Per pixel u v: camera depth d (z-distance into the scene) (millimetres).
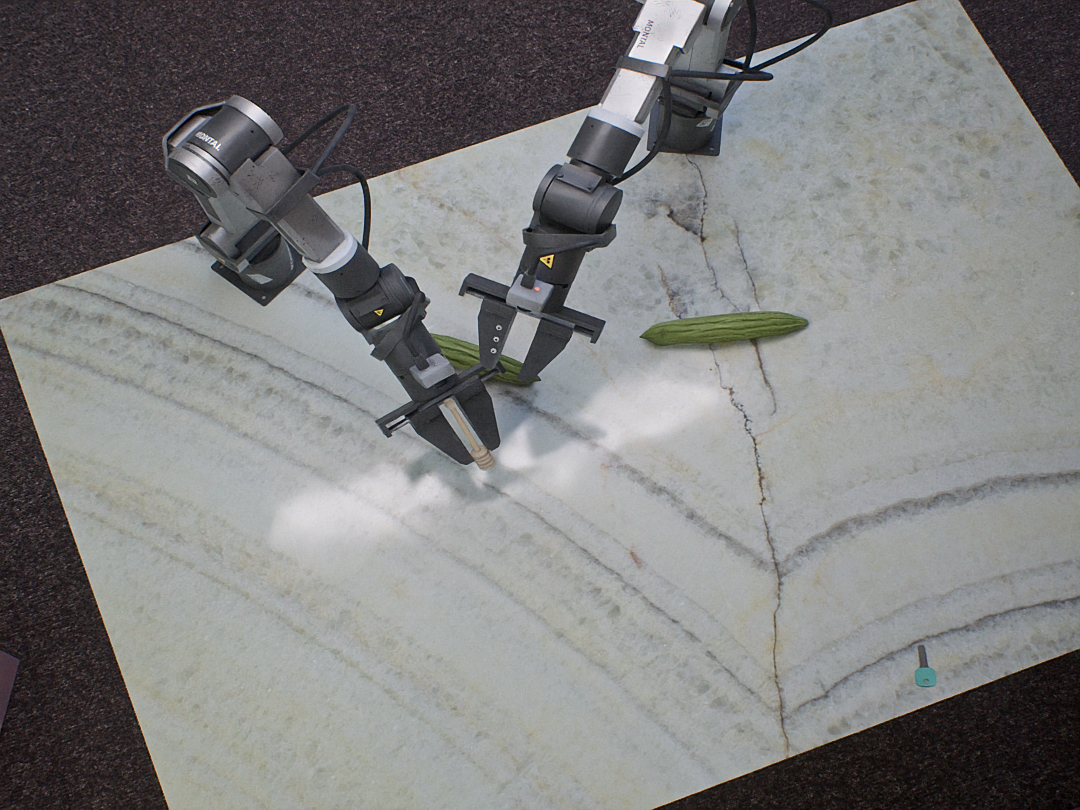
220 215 1485
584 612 1571
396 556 1596
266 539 1606
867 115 1766
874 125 1761
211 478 1630
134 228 2611
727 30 1513
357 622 1573
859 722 1527
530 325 1684
